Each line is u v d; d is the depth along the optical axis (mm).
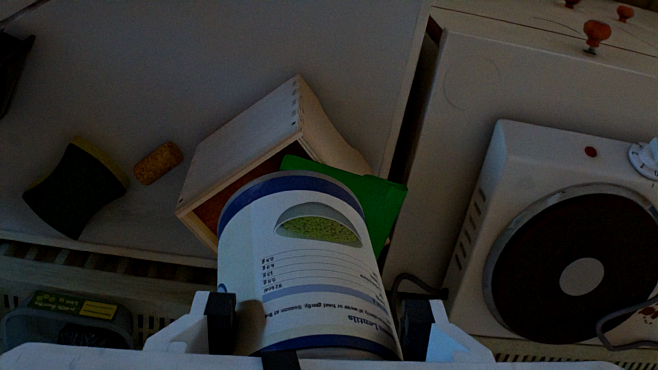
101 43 521
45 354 169
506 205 551
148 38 522
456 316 612
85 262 640
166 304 596
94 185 559
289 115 468
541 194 547
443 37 545
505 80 557
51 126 556
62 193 561
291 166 443
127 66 533
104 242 622
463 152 592
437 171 600
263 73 544
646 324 637
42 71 529
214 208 477
